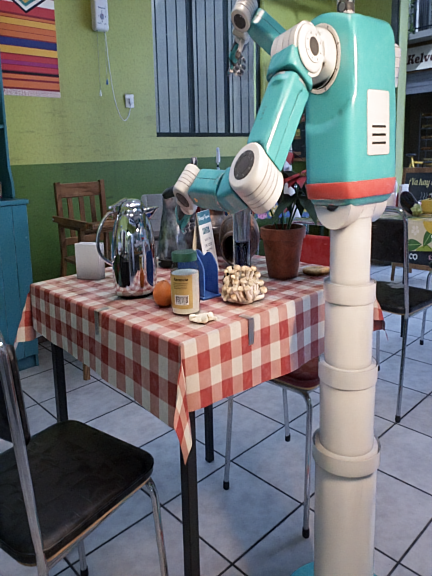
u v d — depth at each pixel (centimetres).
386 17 543.3
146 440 236.9
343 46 95.4
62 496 112.3
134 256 133.3
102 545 173.2
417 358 316.6
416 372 296.8
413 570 157.5
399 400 242.3
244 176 87.7
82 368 323.0
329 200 102.2
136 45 406.2
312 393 276.3
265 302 127.5
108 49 388.6
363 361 107.9
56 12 356.4
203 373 105.8
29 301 159.4
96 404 274.2
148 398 112.0
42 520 105.2
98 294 142.0
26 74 345.3
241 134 511.8
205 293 135.5
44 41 351.9
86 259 159.5
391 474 204.5
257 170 86.3
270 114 89.9
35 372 319.9
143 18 408.4
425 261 481.9
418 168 491.1
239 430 242.2
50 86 358.2
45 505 109.6
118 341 119.5
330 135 99.1
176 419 99.8
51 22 354.1
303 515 172.7
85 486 115.5
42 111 356.3
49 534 101.5
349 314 106.0
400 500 189.2
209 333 107.1
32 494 95.5
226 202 93.8
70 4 363.2
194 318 112.5
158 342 107.0
